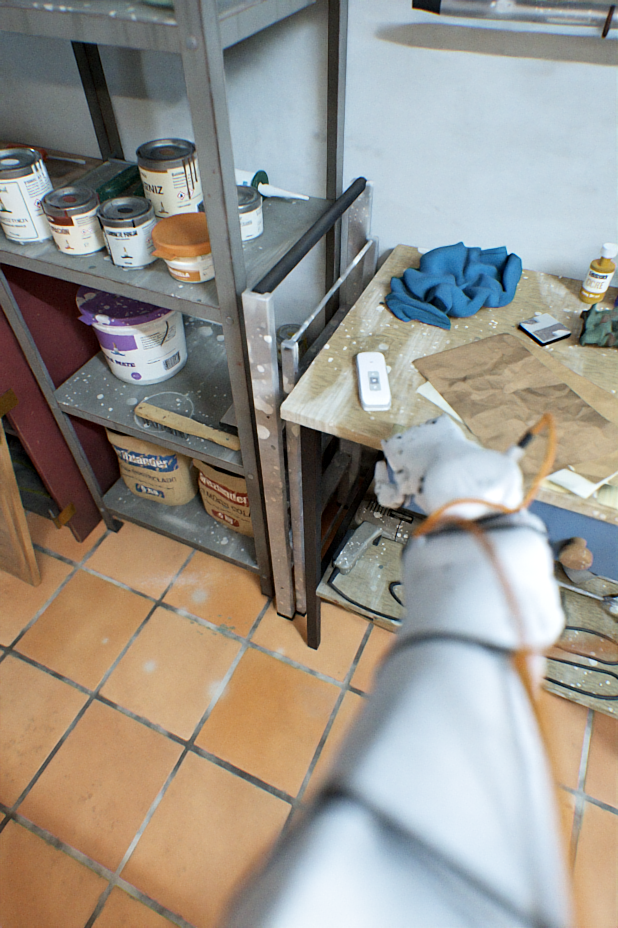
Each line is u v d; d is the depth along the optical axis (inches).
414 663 10.17
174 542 63.58
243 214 37.27
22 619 57.82
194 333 55.96
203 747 49.63
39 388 51.02
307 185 43.99
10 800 47.30
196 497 61.65
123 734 50.45
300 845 6.13
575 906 6.36
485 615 11.61
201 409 48.81
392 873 6.30
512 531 15.93
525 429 29.83
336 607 58.08
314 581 45.52
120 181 43.07
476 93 35.25
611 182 35.44
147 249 36.17
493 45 33.31
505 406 31.01
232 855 44.53
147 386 50.89
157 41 24.71
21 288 46.08
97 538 64.11
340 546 46.58
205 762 48.85
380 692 9.72
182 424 45.40
